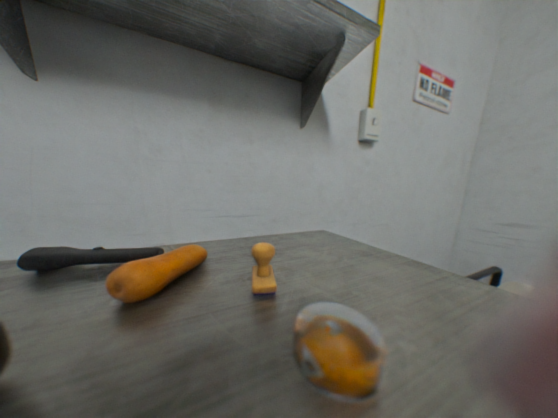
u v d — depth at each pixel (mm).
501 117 790
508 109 771
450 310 183
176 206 392
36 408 97
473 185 886
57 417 94
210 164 404
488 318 172
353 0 470
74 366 121
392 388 109
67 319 164
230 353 132
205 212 419
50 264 249
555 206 681
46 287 217
